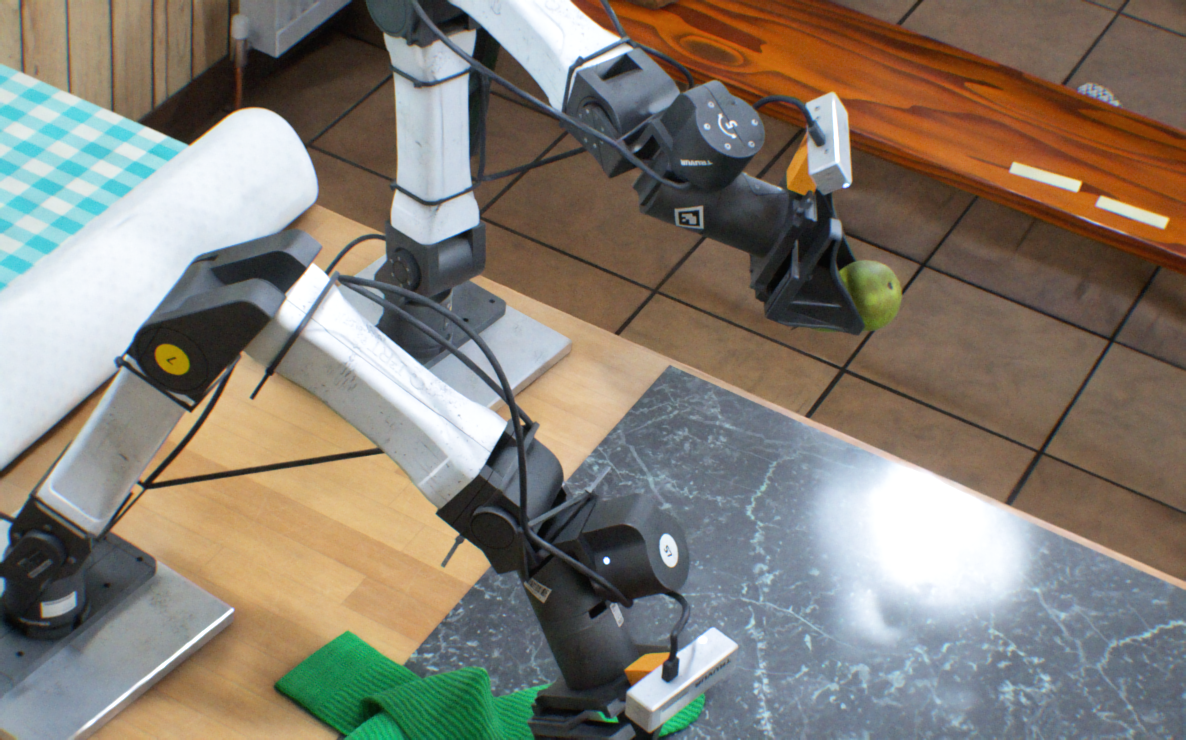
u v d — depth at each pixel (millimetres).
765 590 2147
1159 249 3103
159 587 2051
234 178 2370
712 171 1871
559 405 2308
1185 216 3159
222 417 2244
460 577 2121
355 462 2218
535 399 2311
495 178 2207
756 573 2162
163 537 2119
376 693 1979
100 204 2463
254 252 1738
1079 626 2156
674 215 1924
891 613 2142
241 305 1680
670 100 1945
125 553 2063
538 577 1773
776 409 2339
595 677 1790
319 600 2082
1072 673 2111
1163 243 3108
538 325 2370
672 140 1896
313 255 1734
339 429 2249
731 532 2198
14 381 2132
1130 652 2138
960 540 2223
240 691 1995
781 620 2121
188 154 2387
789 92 3278
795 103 1863
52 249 2400
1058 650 2130
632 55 1960
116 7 3527
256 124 2423
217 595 2073
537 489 1748
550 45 1958
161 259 2281
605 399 2322
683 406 2323
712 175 1875
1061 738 2052
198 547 2114
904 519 2237
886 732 2035
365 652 2037
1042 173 3196
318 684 2004
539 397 2314
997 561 2208
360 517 2164
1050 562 2214
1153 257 3113
